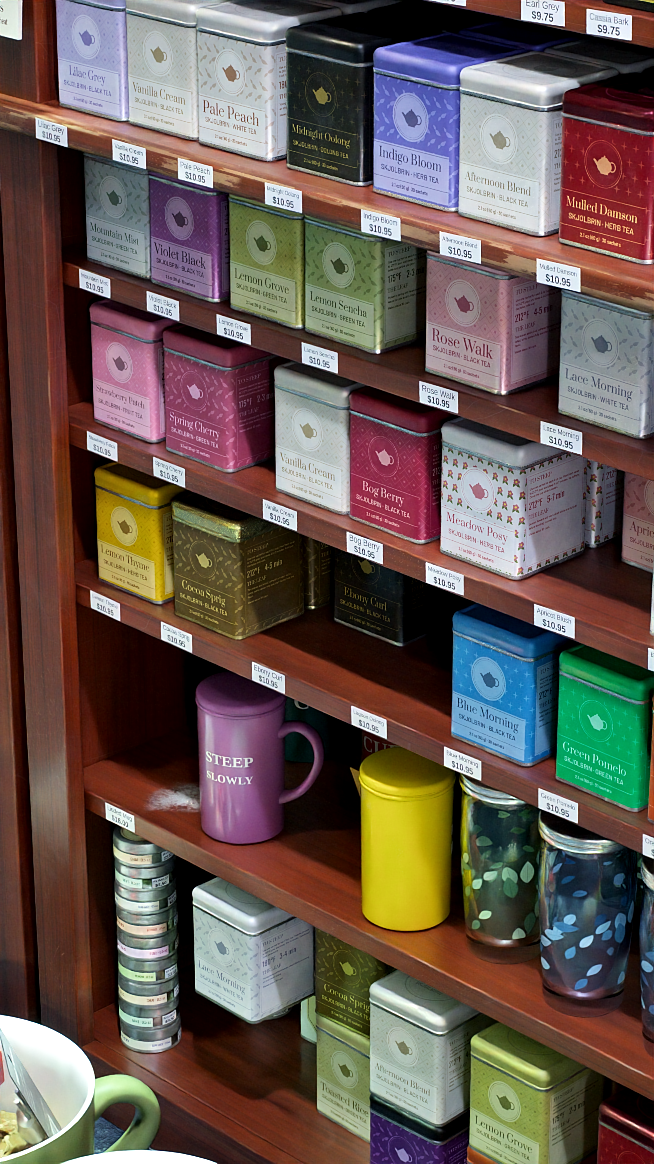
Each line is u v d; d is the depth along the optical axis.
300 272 2.186
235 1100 2.563
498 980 2.261
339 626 2.394
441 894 2.327
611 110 1.876
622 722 2.073
